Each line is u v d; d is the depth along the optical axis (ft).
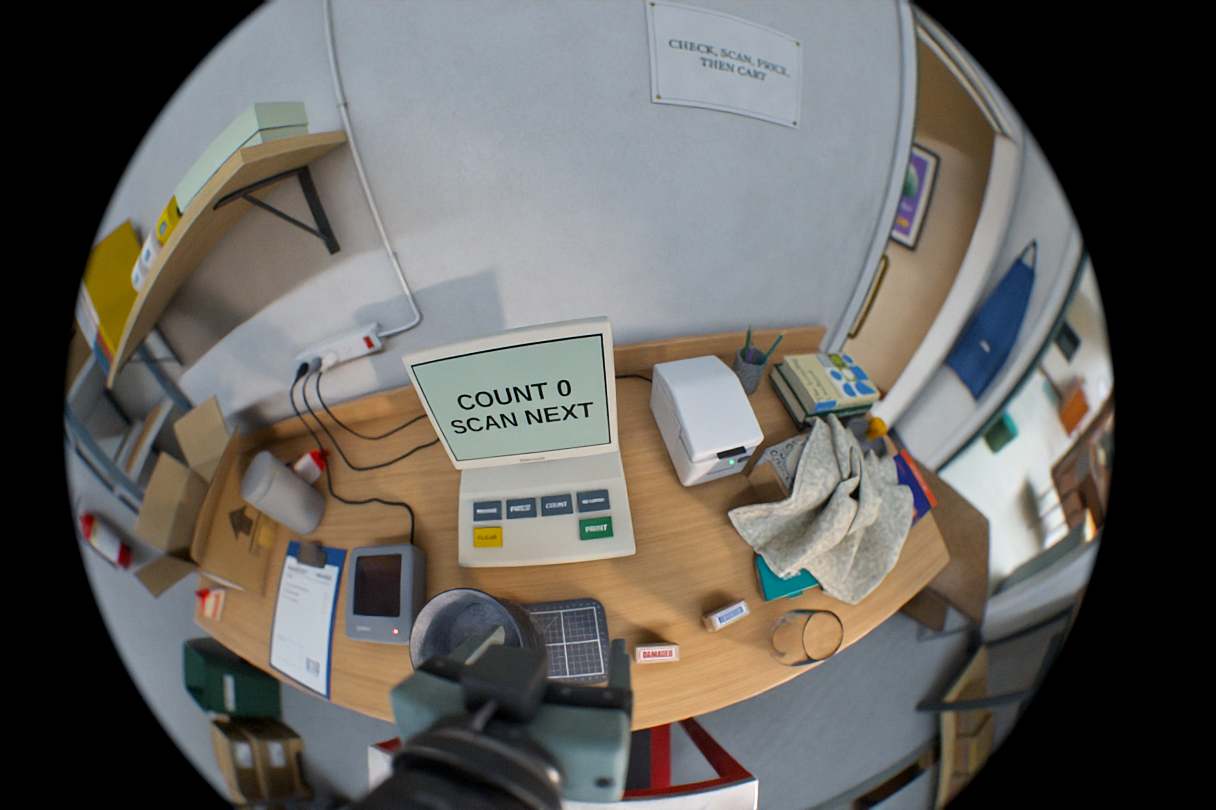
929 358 3.219
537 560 1.409
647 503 1.627
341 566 1.417
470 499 1.567
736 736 2.252
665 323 2.142
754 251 1.723
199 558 0.685
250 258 1.011
